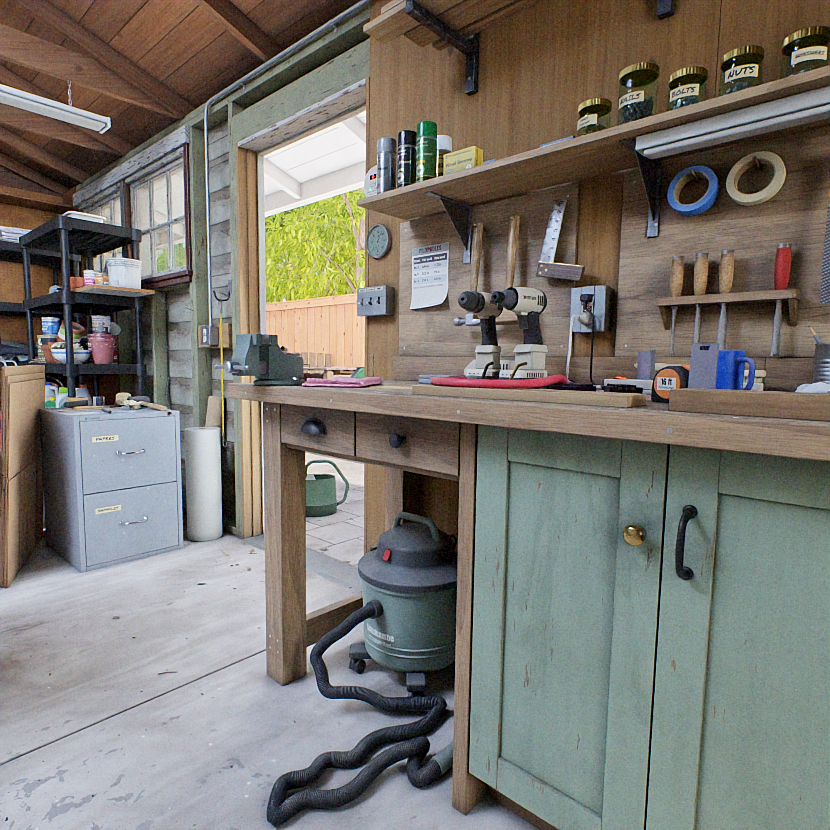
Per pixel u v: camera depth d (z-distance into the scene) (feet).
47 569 8.189
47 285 15.056
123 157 12.220
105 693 5.175
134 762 4.295
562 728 3.289
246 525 9.695
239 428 9.585
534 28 5.302
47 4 8.492
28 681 5.350
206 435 9.382
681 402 2.604
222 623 6.583
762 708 2.561
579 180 5.097
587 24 4.950
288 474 5.173
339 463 17.037
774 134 3.964
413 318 6.568
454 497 6.367
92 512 8.112
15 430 7.627
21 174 14.439
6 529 7.424
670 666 2.808
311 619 5.627
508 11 5.162
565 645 3.238
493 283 5.768
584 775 3.210
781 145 4.004
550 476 3.232
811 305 3.946
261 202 9.367
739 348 4.272
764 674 2.546
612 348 4.990
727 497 2.602
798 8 3.914
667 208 4.560
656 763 2.890
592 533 3.077
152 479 8.723
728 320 4.310
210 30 8.309
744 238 4.200
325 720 4.829
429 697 4.893
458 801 3.859
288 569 5.260
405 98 6.474
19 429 7.843
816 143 3.866
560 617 3.249
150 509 8.737
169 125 11.090
